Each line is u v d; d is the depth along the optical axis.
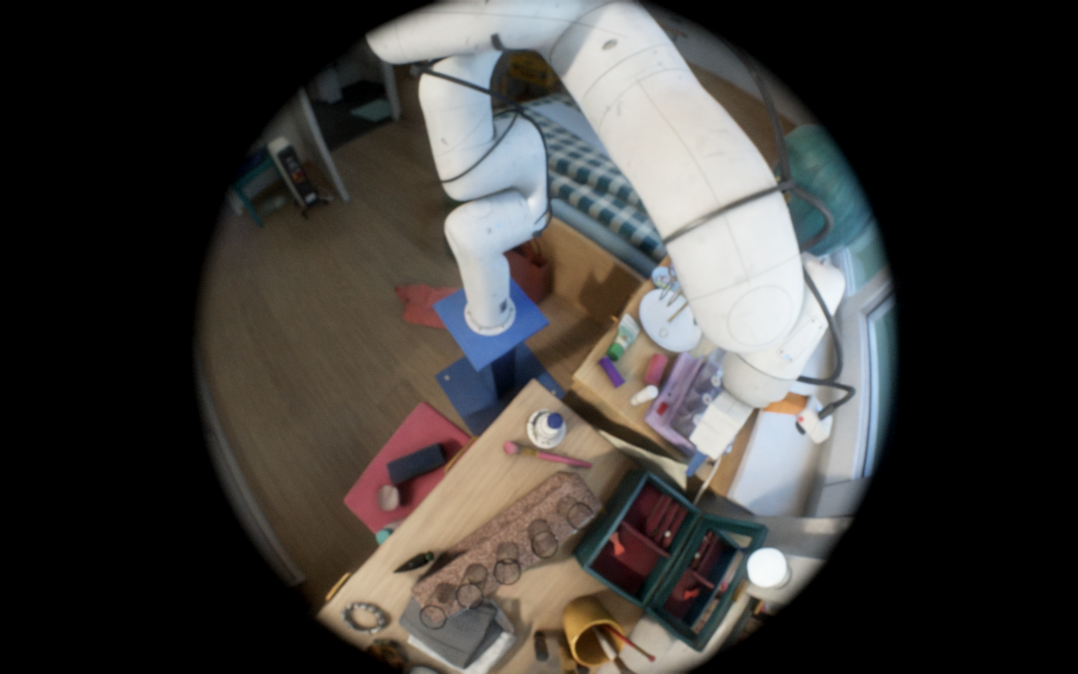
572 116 1.276
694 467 0.327
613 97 0.137
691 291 0.152
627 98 0.133
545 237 1.261
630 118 0.139
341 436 1.083
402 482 0.678
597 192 1.072
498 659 0.305
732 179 0.112
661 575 0.344
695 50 1.348
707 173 0.116
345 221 1.624
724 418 0.228
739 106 1.459
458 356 1.323
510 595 0.374
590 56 0.124
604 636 0.315
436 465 0.672
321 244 1.520
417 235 1.626
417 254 1.561
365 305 1.375
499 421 0.500
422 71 0.174
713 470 0.450
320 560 0.831
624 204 1.060
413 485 0.680
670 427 0.427
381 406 1.170
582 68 0.133
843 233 0.311
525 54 1.941
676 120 0.121
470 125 0.264
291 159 1.189
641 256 1.037
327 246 1.517
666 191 0.132
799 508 0.366
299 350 1.214
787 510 0.365
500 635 0.320
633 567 0.373
